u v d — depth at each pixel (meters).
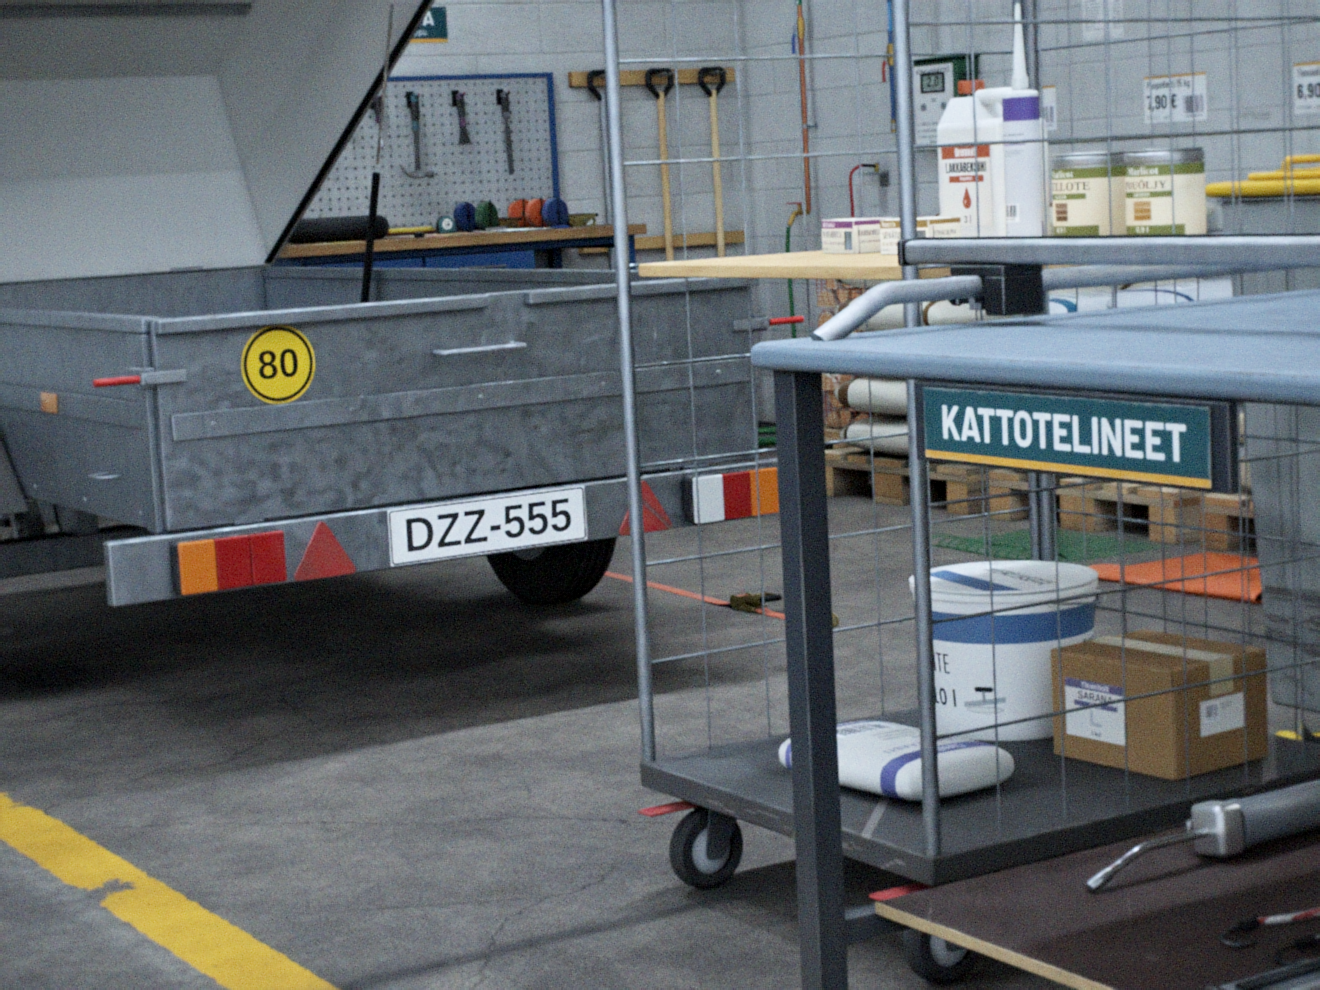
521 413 4.950
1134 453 2.227
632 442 3.700
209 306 7.315
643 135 10.359
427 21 9.795
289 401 4.684
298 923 3.703
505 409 4.930
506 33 9.985
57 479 5.107
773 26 10.395
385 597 6.629
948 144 3.101
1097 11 8.705
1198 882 2.836
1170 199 3.470
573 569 6.194
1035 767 3.603
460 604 6.455
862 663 5.416
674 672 5.426
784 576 2.769
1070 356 2.330
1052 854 3.272
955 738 3.534
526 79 10.010
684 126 10.461
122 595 4.532
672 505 5.142
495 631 6.038
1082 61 8.802
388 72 6.604
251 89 7.219
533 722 4.997
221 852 4.128
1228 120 8.230
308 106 7.026
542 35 10.072
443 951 3.530
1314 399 2.042
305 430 4.708
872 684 5.191
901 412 7.835
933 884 3.171
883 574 6.577
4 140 7.037
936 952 3.253
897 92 3.053
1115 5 8.624
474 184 9.925
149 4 6.839
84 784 4.666
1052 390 2.321
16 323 5.189
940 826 3.173
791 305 10.206
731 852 3.810
